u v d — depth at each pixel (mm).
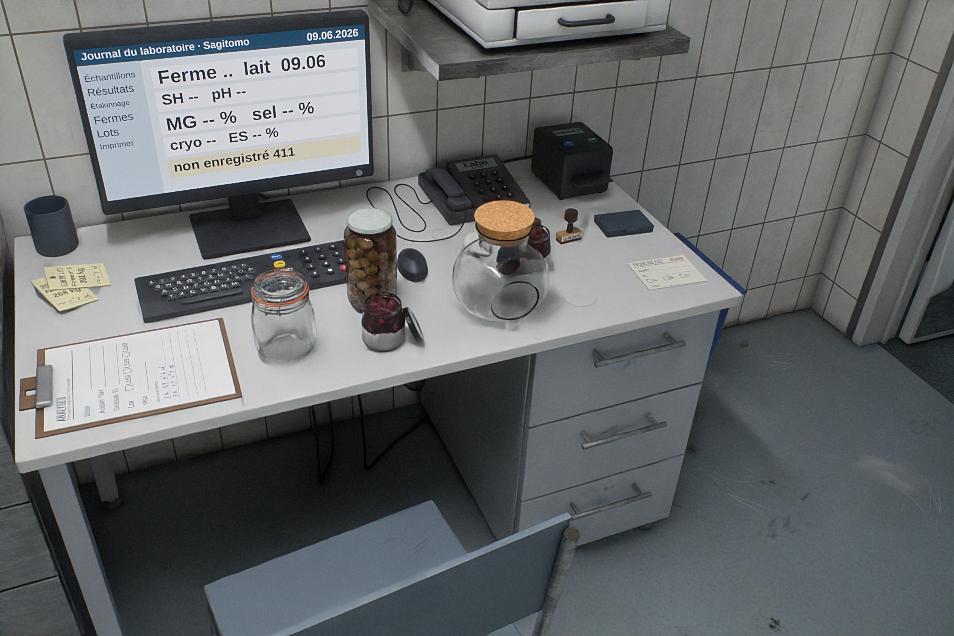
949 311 2846
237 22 1598
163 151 1657
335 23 1650
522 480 1844
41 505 1556
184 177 1702
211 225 1828
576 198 2016
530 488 1863
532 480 1851
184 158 1681
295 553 1531
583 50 1620
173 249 1769
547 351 1649
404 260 1718
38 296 1620
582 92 2175
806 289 2972
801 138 2562
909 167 2535
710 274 1777
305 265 1716
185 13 1711
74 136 1759
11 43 1622
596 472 1924
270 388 1440
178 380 1438
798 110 2495
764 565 2126
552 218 1936
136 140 1626
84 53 1508
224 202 1965
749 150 2507
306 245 1803
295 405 1431
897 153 2567
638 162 2371
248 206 1839
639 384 1811
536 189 2044
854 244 2792
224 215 1864
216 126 1670
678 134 2371
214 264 1706
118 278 1678
